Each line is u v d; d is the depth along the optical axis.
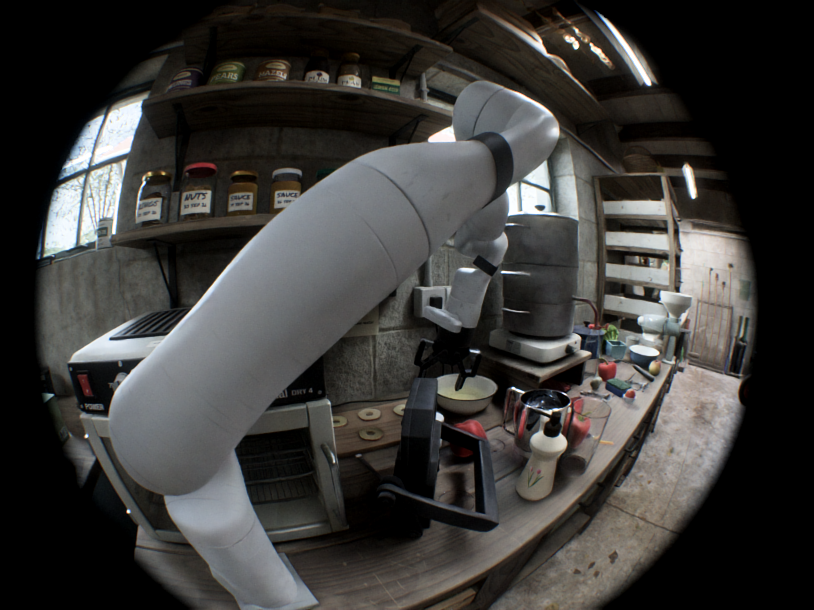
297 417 0.294
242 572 0.151
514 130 0.195
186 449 0.120
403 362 0.929
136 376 0.111
